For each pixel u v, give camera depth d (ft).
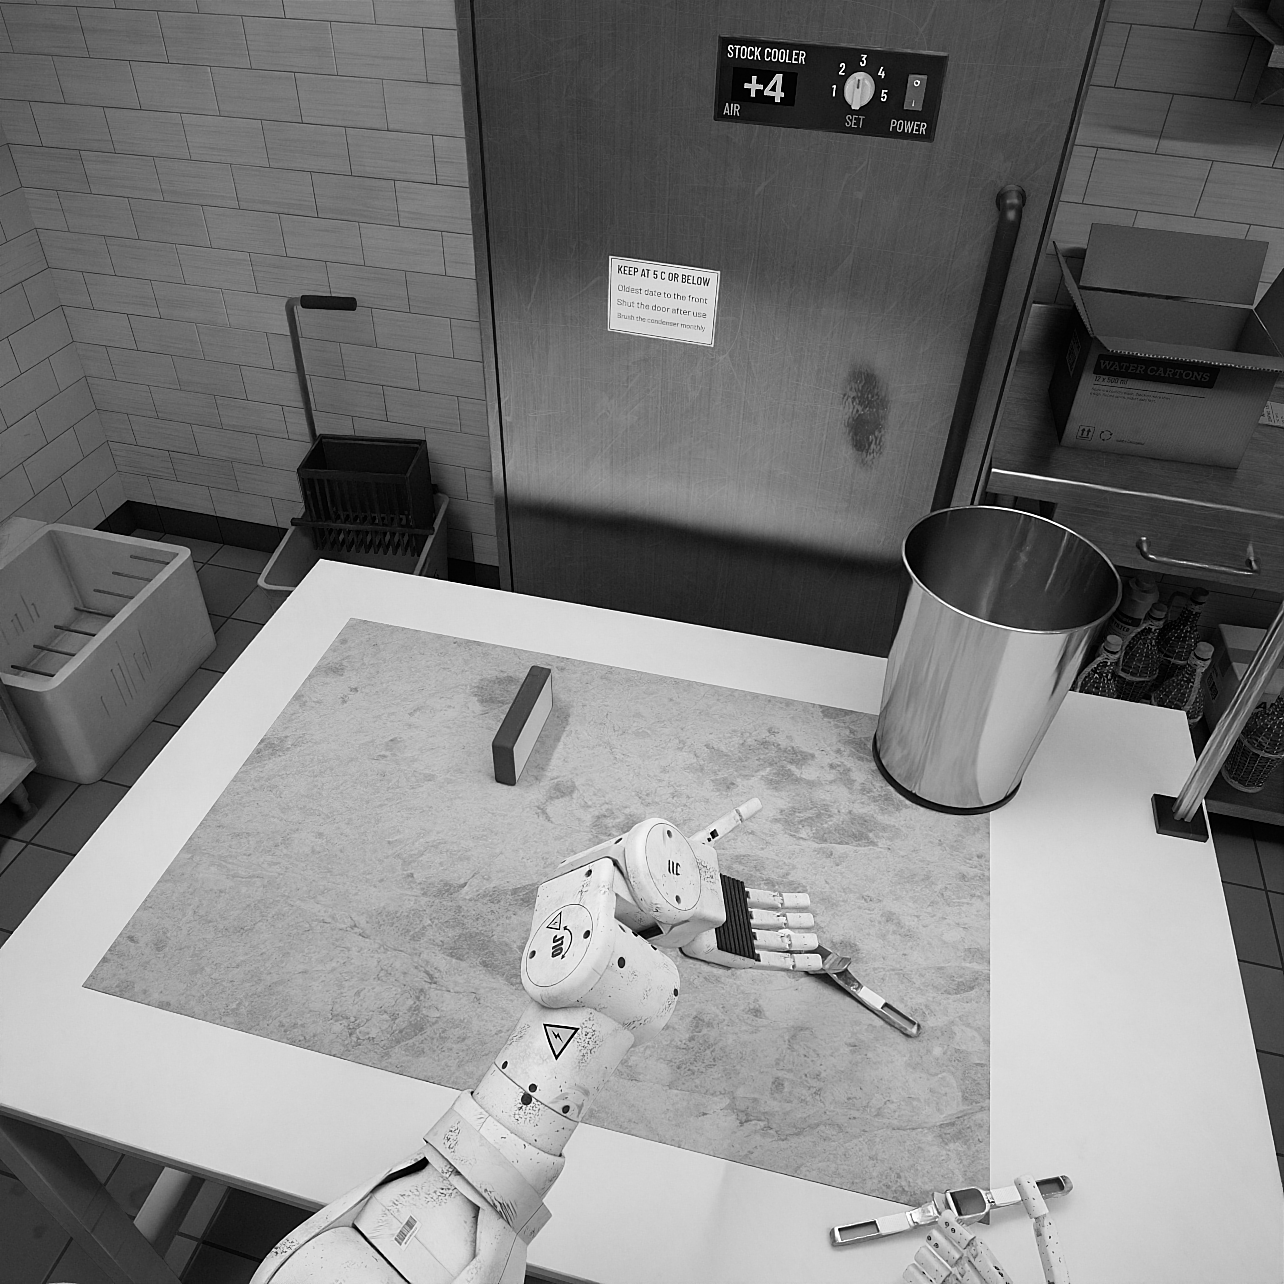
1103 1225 3.015
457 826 4.096
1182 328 5.964
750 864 3.993
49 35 7.192
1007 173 3.877
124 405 9.203
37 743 7.412
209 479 9.508
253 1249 5.272
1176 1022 3.525
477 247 4.609
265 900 3.805
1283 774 7.046
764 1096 3.293
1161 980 3.650
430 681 4.731
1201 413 5.564
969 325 4.276
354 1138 3.160
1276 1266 2.930
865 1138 3.197
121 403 9.197
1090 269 5.909
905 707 4.029
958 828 4.154
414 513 8.057
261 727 4.488
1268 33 4.815
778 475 4.955
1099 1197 3.076
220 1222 5.366
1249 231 6.090
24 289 8.264
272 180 7.481
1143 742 4.558
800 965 3.162
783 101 3.901
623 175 4.248
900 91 3.780
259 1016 3.452
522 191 4.397
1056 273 6.530
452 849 4.010
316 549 8.338
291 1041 3.389
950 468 4.474
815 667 4.883
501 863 3.966
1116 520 5.700
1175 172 5.998
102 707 7.521
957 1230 2.711
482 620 5.083
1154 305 5.915
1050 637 3.517
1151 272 5.857
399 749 4.404
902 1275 2.904
